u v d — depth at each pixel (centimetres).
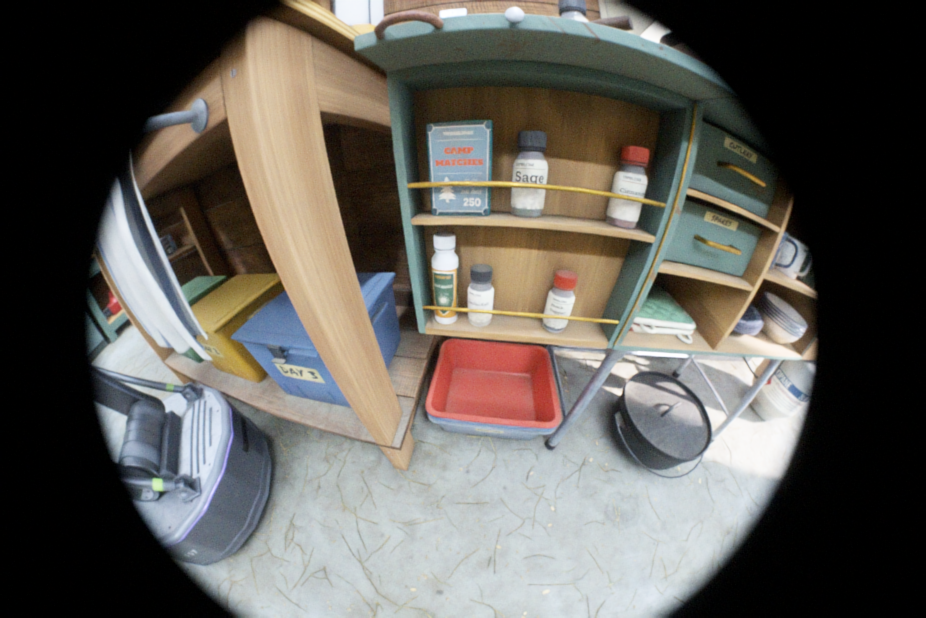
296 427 67.8
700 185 18.9
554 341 35.3
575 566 36.0
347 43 15.3
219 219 78.1
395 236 74.5
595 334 35.1
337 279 25.6
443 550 42.2
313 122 16.9
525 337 35.8
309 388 50.0
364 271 85.6
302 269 19.9
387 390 42.9
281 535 40.8
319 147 18.7
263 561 34.1
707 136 14.8
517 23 9.1
